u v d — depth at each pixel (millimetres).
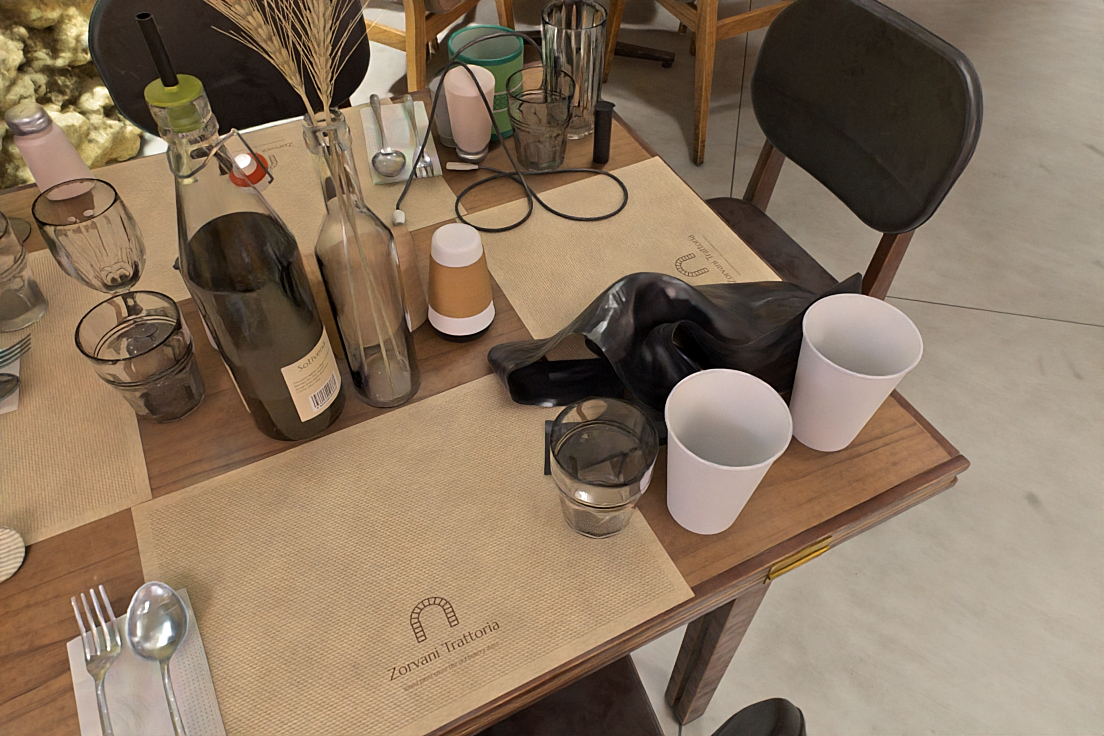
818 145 1274
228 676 554
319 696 545
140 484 655
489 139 936
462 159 951
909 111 1116
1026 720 1311
